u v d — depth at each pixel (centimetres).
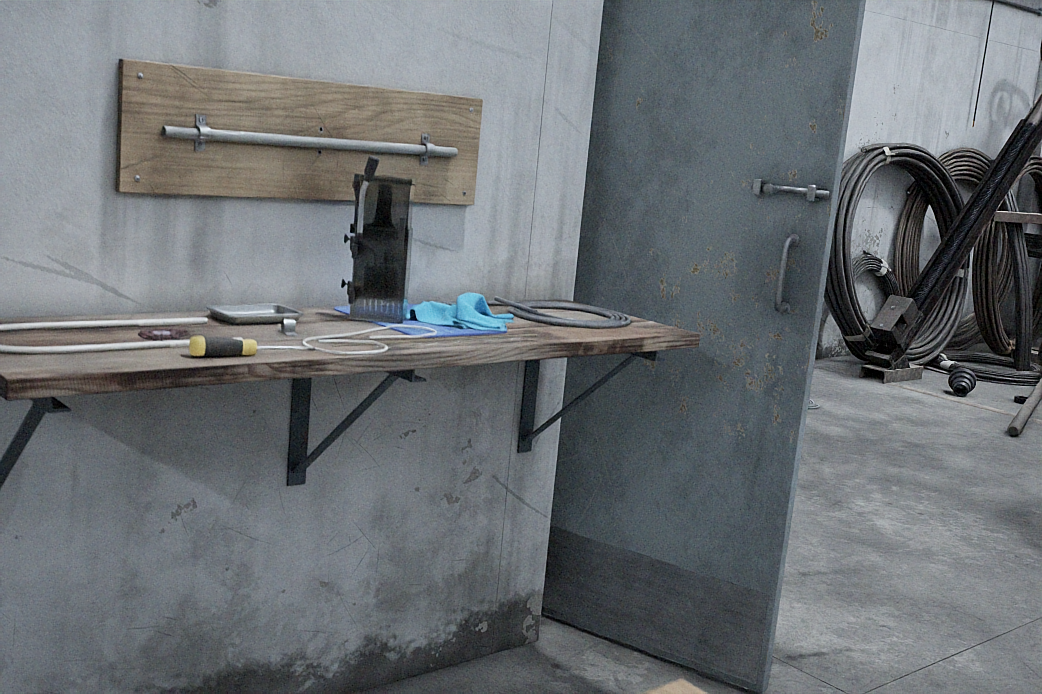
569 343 214.0
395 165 229.3
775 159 252.1
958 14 745.3
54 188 189.8
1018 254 730.4
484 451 262.4
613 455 283.5
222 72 202.4
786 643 298.9
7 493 195.0
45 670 205.7
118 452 206.2
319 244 224.0
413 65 229.4
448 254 244.5
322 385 231.0
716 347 264.8
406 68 228.5
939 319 739.8
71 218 192.6
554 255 264.0
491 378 259.3
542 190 257.7
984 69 778.9
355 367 184.5
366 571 247.7
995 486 466.9
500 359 203.8
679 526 275.1
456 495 259.7
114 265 198.9
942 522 413.0
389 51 225.3
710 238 262.8
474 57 238.5
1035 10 801.5
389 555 250.8
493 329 216.3
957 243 692.8
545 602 299.8
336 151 220.2
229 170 207.0
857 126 699.7
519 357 206.6
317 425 232.1
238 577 227.5
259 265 216.6
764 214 254.9
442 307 223.6
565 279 267.7
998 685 286.1
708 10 257.4
